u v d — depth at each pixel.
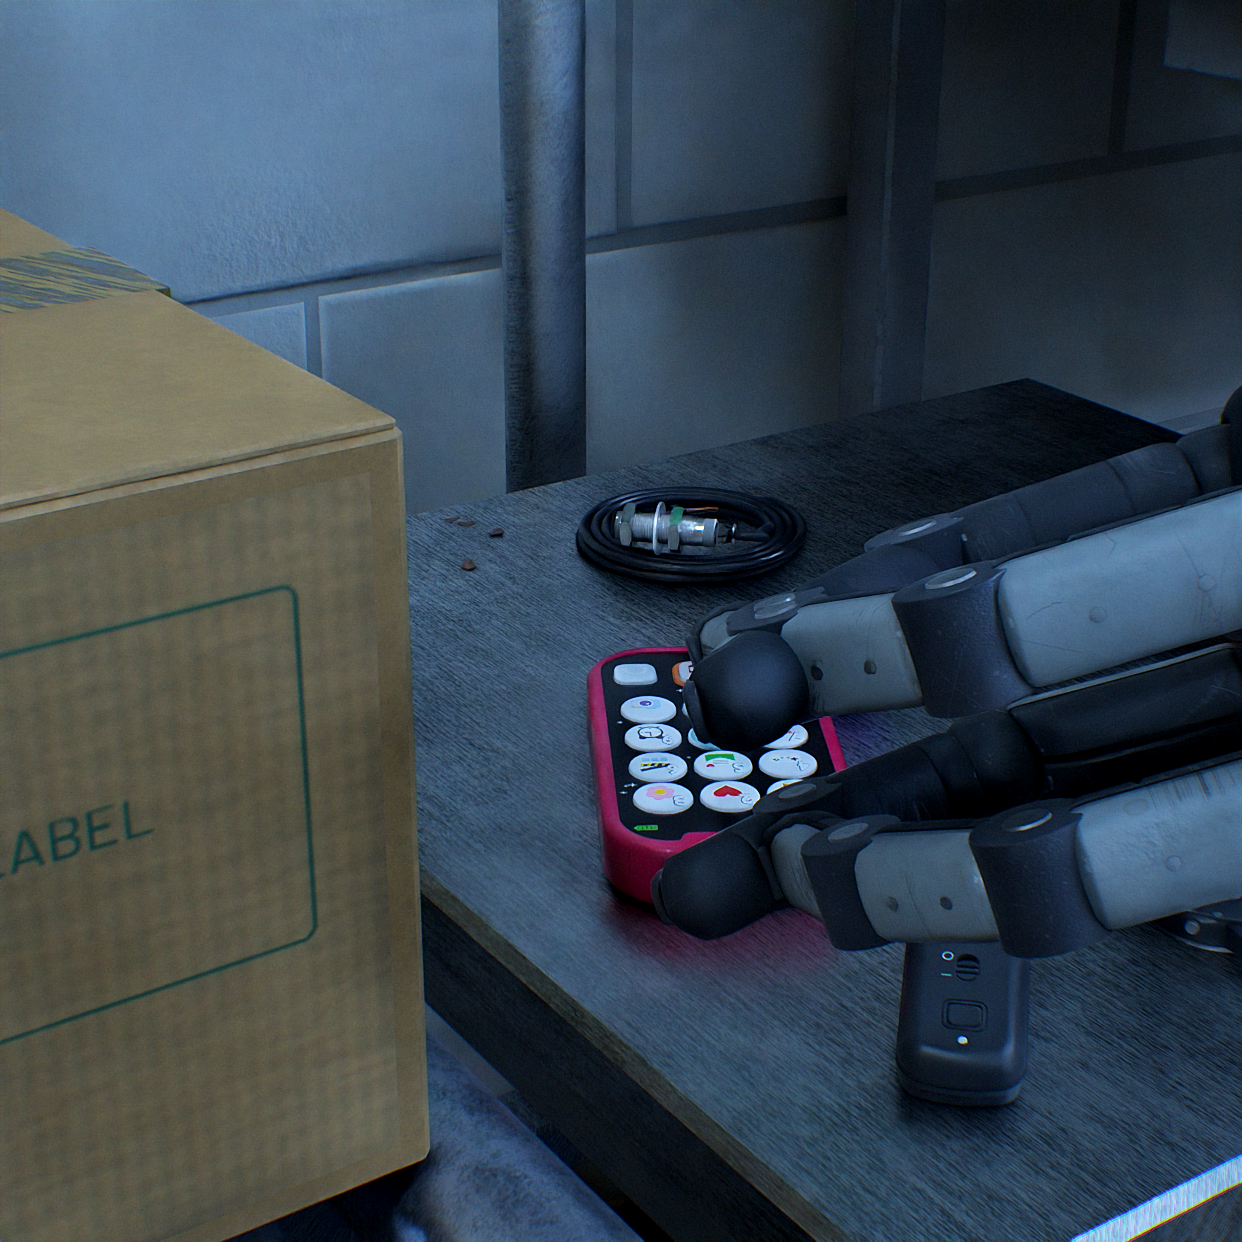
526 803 0.699
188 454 0.433
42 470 0.424
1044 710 0.371
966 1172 0.531
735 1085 0.562
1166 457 0.355
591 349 1.331
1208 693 0.361
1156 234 1.577
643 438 1.377
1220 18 1.155
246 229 1.176
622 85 1.282
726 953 0.619
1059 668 0.302
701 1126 0.550
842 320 1.377
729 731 0.317
